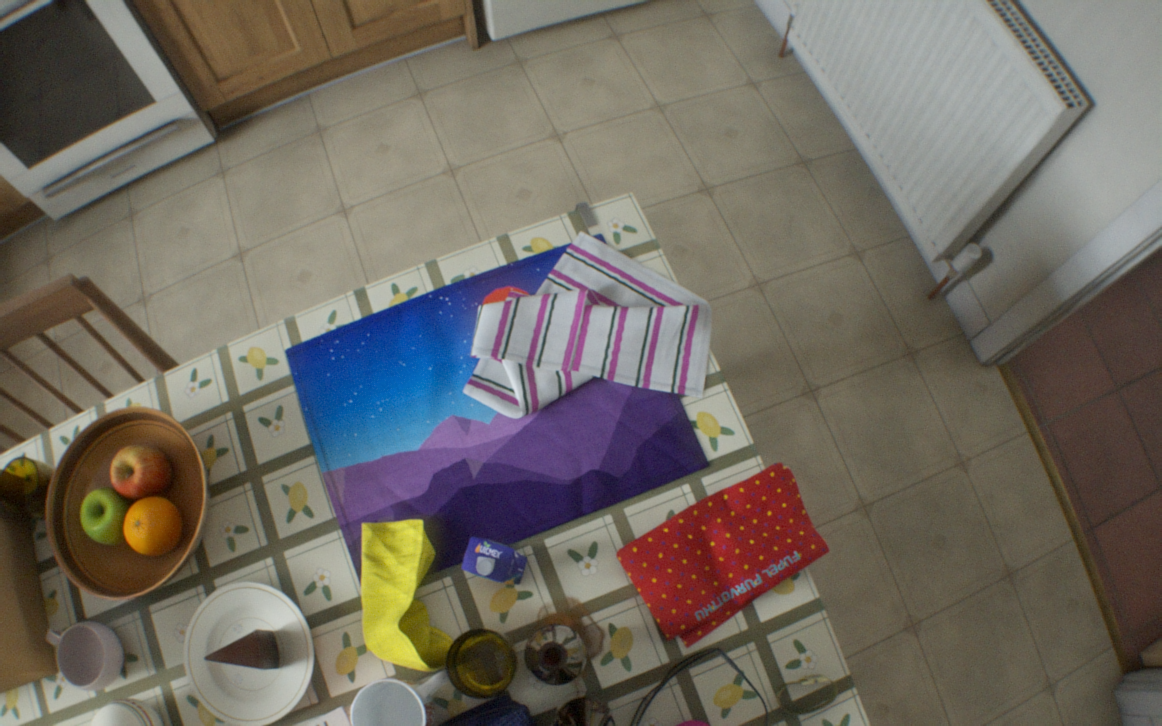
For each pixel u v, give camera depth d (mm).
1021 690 1581
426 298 973
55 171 1636
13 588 837
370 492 923
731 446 930
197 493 908
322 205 1845
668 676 838
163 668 884
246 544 913
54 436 946
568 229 992
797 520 909
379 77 1931
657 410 939
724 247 1805
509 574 751
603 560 904
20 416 1746
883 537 1659
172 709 873
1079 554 1642
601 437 933
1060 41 1068
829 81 1715
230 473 931
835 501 1676
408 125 1892
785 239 1809
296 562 908
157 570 888
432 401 945
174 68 1587
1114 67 982
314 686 880
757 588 880
